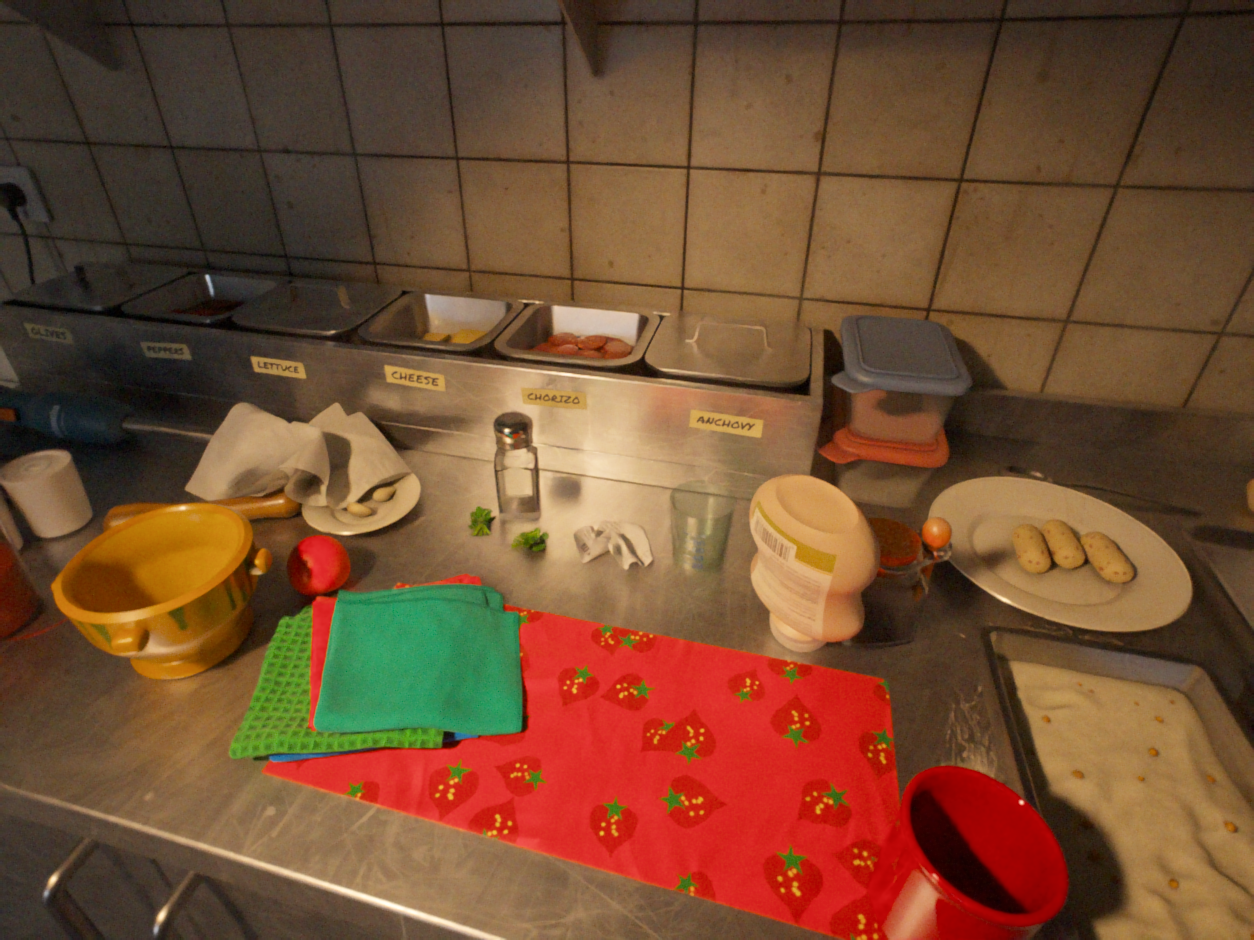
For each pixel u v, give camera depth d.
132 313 0.907
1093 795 0.463
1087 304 0.788
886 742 0.518
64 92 1.003
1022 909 0.375
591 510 0.761
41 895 0.553
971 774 0.391
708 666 0.581
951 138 0.741
